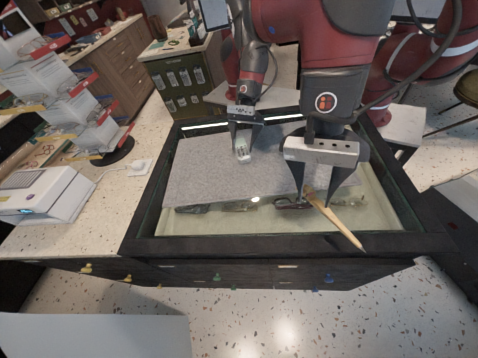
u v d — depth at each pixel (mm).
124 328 664
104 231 587
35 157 1687
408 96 2091
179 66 1585
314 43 210
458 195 1040
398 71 657
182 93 1781
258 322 1079
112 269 740
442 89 2069
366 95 863
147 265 659
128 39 2674
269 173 618
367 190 656
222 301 1171
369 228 577
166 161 756
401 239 439
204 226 672
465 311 979
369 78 795
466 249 952
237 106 585
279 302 1120
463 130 1684
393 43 646
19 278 1311
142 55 1572
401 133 869
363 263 542
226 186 613
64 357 465
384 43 668
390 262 533
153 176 703
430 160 1549
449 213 1022
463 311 980
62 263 665
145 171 714
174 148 828
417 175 1484
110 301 1279
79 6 2087
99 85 2148
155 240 539
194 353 1043
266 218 653
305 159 248
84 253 551
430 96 2031
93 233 589
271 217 652
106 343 582
